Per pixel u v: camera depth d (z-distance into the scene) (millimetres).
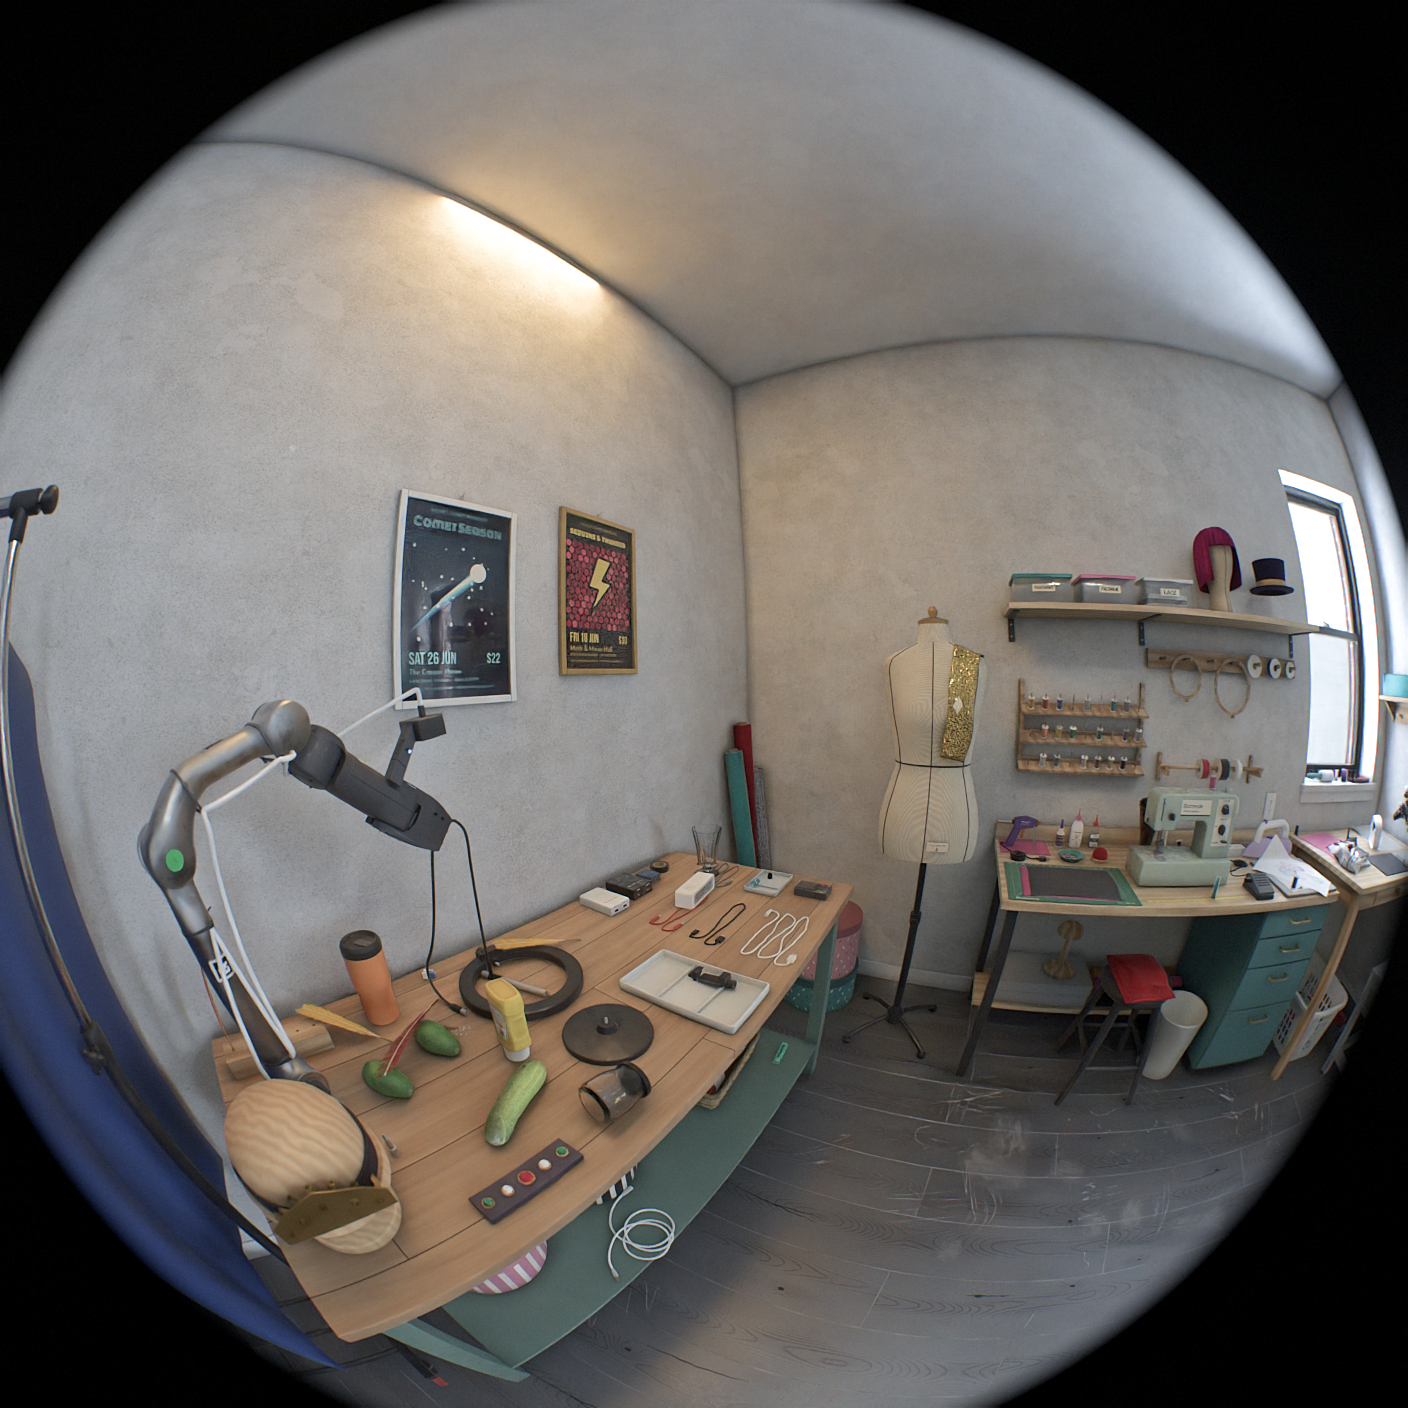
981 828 1538
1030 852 1285
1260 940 428
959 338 1274
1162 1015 701
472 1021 685
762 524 1975
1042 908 945
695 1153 852
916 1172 755
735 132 486
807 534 1859
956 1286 317
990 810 1514
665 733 1590
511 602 1038
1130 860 944
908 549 1617
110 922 300
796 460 1837
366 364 645
